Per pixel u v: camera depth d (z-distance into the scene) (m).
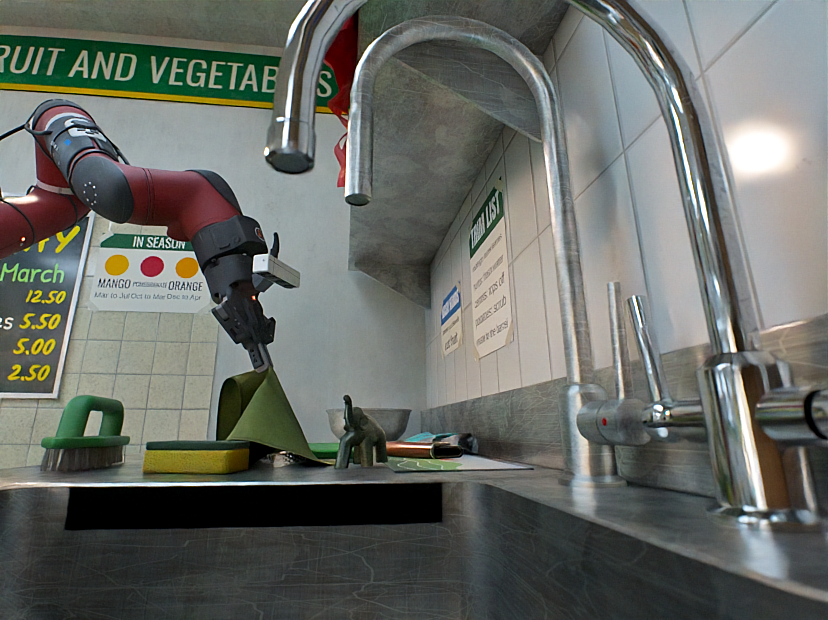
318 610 0.374
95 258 1.395
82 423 0.493
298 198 1.552
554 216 0.432
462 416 0.898
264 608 0.369
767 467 0.203
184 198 0.661
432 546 0.400
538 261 0.614
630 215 0.415
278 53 1.711
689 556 0.167
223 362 1.366
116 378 1.306
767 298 0.275
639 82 0.407
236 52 1.687
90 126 0.722
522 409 0.600
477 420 0.798
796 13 0.259
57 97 1.537
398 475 0.454
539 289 0.608
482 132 0.779
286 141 0.221
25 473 0.449
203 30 1.642
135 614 0.355
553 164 0.445
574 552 0.249
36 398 1.257
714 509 0.218
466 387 0.951
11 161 1.451
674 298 0.355
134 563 0.365
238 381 0.583
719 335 0.235
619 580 0.208
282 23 1.616
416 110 0.724
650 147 0.390
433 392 1.296
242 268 0.647
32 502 0.360
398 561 0.392
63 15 1.566
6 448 1.216
